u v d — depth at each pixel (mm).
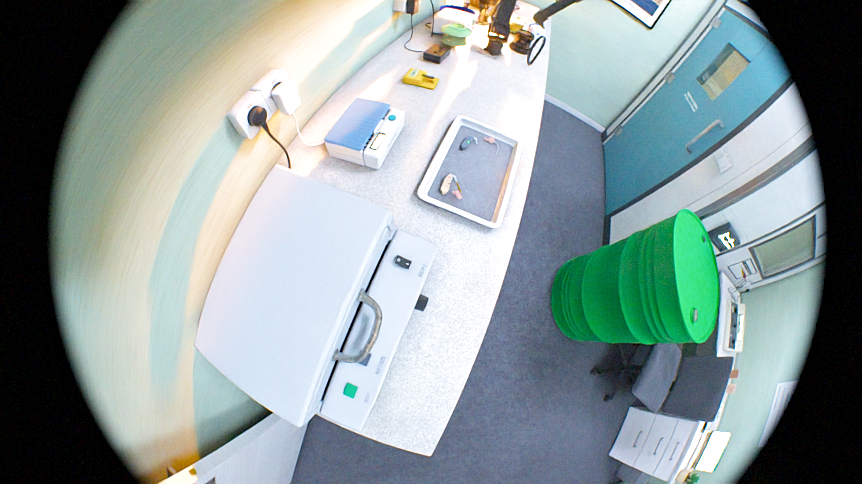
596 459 1001
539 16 758
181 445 184
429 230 481
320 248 290
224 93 252
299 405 221
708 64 499
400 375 388
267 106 341
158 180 188
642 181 1249
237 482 250
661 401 772
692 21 461
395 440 341
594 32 1141
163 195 207
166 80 126
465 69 673
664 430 706
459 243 480
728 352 634
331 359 276
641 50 1023
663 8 565
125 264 140
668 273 578
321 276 280
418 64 655
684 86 789
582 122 1992
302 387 231
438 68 658
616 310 840
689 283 551
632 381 1194
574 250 1508
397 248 375
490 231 497
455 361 408
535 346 1275
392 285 356
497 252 484
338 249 293
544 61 788
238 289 254
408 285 359
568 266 1366
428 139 552
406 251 375
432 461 979
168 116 162
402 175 512
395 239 379
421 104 590
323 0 311
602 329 959
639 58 1097
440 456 996
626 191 1421
